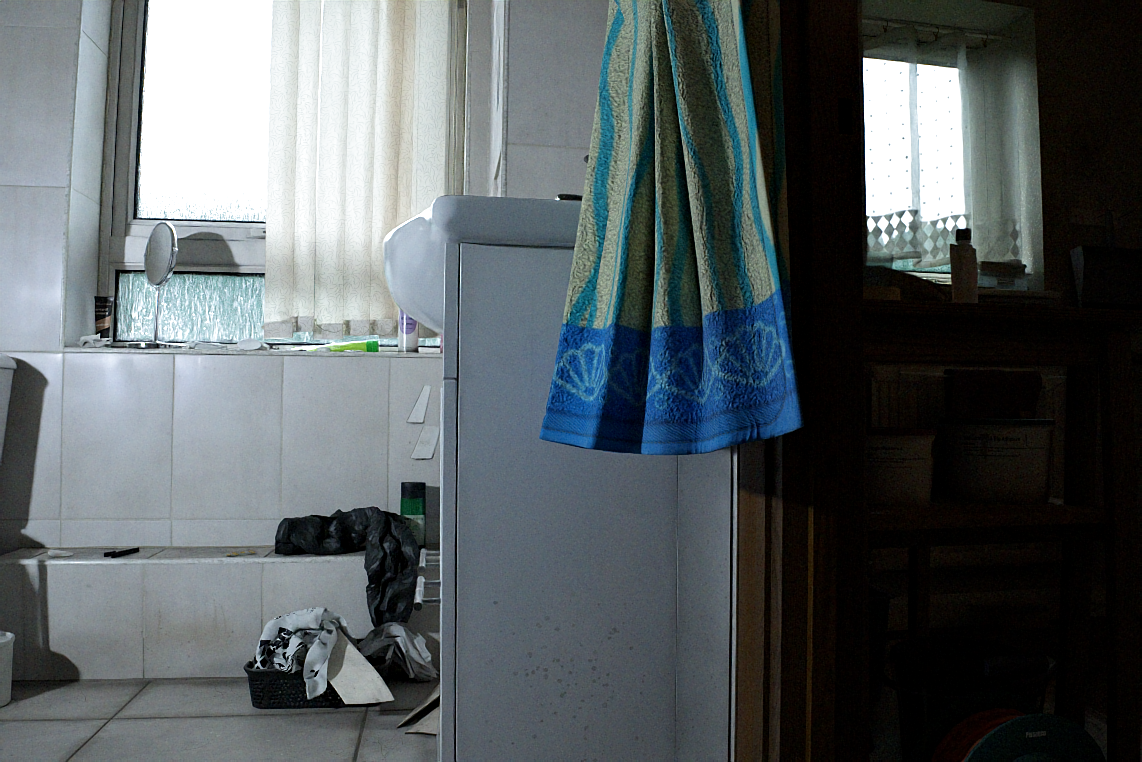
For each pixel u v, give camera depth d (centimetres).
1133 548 111.4
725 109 79.3
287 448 200.6
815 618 88.4
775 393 73.8
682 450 78.4
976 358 111.2
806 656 89.3
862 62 231.0
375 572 180.9
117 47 213.7
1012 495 120.2
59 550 187.8
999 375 210.5
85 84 199.5
